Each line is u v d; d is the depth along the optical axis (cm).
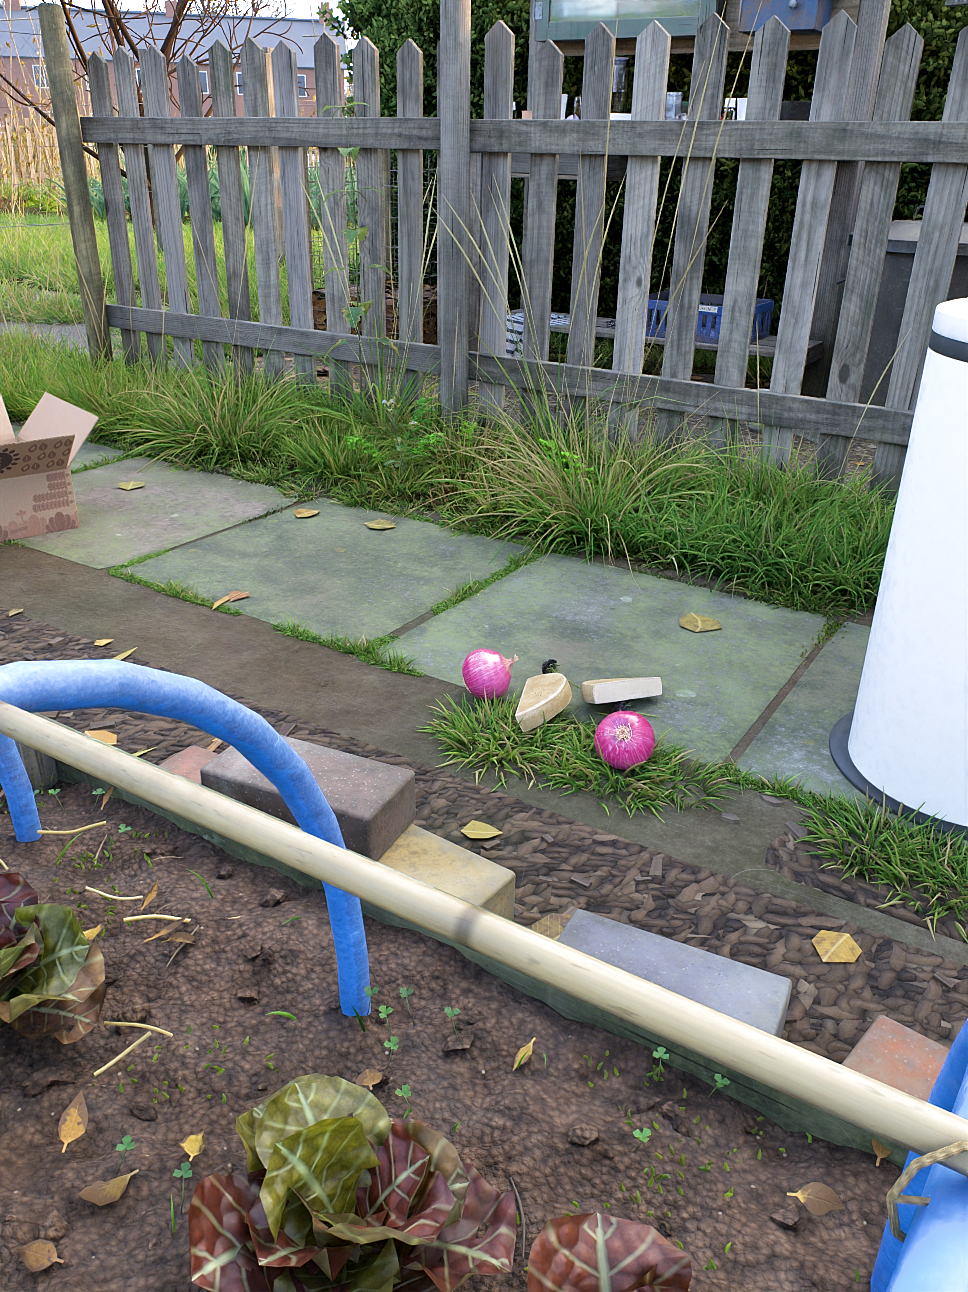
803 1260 66.2
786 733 146.9
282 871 99.2
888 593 126.2
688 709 152.7
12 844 103.3
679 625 180.2
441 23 231.7
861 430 221.0
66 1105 75.8
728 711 152.5
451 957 88.8
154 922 93.1
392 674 161.2
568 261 430.2
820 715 152.0
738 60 373.2
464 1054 80.9
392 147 257.2
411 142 253.8
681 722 149.2
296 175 278.6
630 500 211.7
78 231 318.3
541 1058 80.7
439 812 127.4
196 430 265.6
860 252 210.9
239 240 297.2
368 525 223.3
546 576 199.7
